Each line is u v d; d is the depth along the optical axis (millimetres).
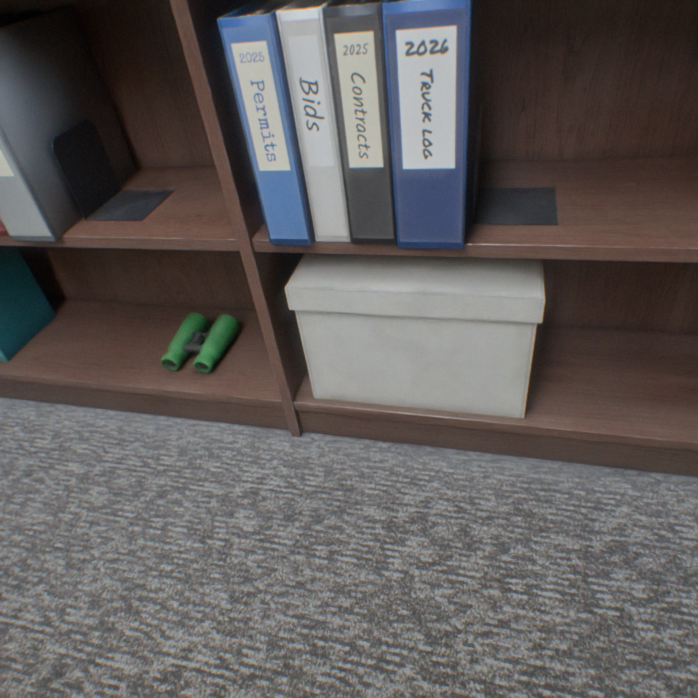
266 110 682
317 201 762
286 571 904
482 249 750
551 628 790
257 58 643
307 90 665
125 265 1335
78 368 1227
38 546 998
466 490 983
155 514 1021
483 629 799
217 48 700
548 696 726
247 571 912
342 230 783
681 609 789
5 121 804
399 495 991
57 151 890
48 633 871
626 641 765
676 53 792
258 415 1135
